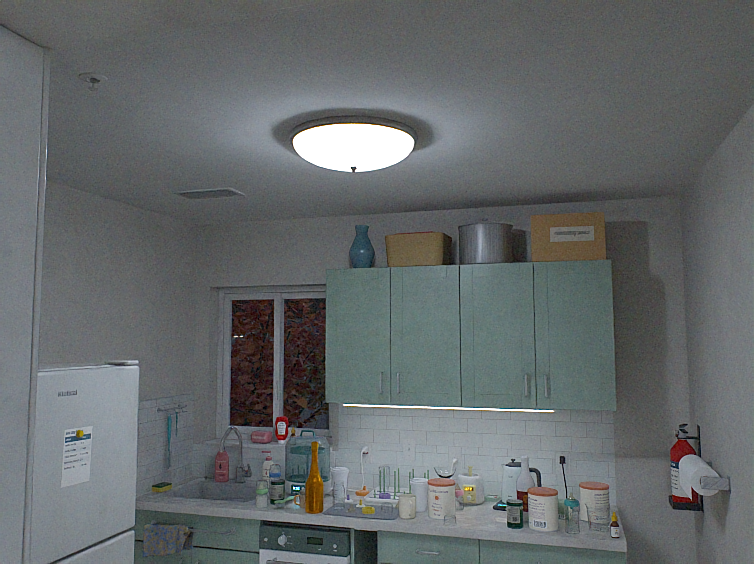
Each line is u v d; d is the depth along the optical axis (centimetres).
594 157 252.7
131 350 339.1
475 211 352.6
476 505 319.8
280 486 323.4
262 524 312.1
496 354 311.5
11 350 58.5
